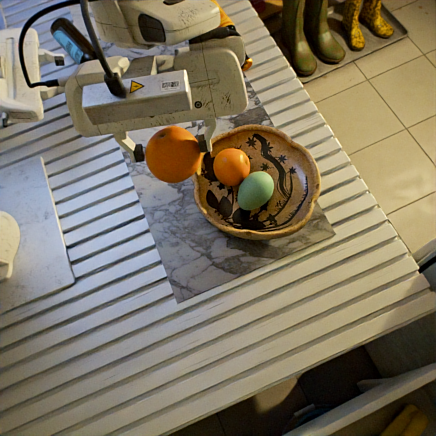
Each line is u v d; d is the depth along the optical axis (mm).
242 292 733
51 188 853
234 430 1400
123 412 674
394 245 741
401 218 1636
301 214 750
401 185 1690
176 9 363
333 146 830
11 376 712
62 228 814
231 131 799
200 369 700
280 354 687
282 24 1930
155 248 781
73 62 982
